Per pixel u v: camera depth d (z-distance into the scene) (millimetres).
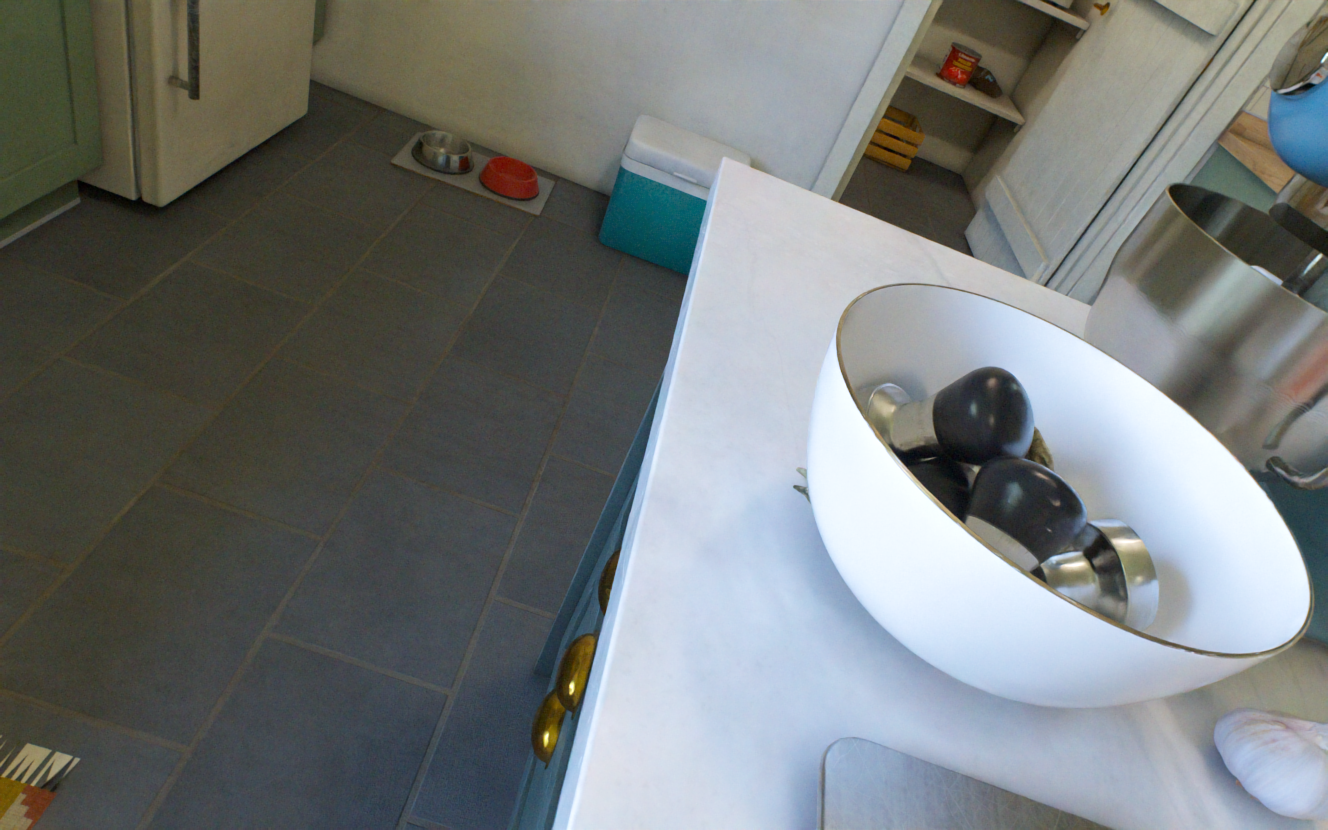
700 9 2395
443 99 2658
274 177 2189
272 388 1639
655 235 2478
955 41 4018
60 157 1651
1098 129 2869
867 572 359
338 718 1209
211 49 1828
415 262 2120
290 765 1140
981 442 400
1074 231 2803
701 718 350
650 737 336
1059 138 3122
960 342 492
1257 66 2271
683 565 411
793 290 675
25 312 1568
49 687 1107
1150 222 527
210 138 1956
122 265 1751
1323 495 586
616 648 362
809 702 376
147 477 1396
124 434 1443
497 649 1382
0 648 1122
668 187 2378
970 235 3619
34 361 1492
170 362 1599
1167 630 414
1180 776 419
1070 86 3174
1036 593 299
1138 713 443
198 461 1454
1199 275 480
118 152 1794
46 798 1013
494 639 1394
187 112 1827
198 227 1930
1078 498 364
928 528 317
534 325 2093
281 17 2070
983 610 316
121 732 1098
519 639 1410
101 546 1279
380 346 1839
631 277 2433
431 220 2294
